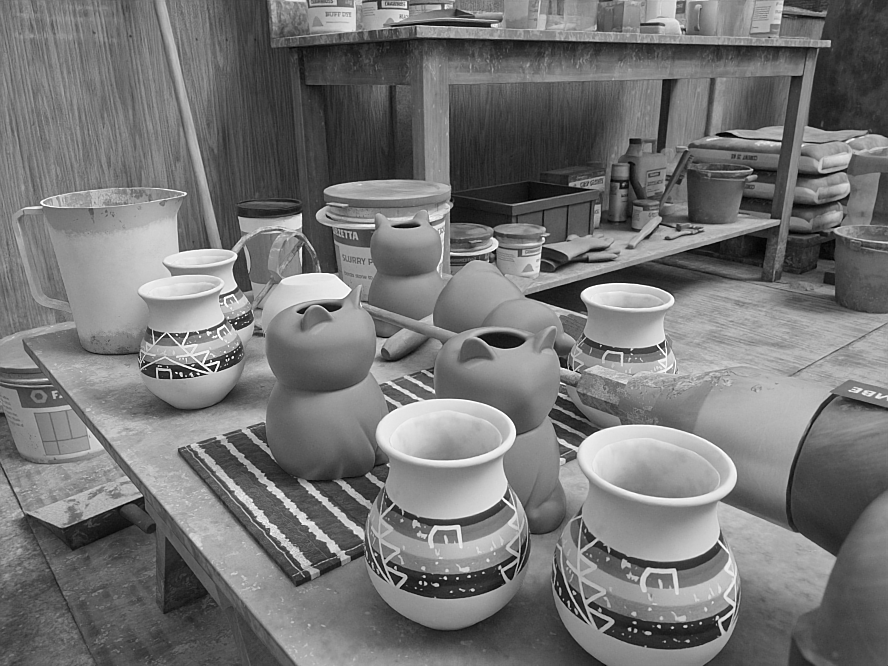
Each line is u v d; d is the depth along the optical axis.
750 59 2.220
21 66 1.635
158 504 0.566
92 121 1.759
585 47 1.743
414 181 1.128
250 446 0.636
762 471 0.401
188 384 0.683
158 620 1.066
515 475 0.496
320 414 0.556
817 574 0.472
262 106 2.020
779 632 0.424
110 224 0.798
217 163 1.980
